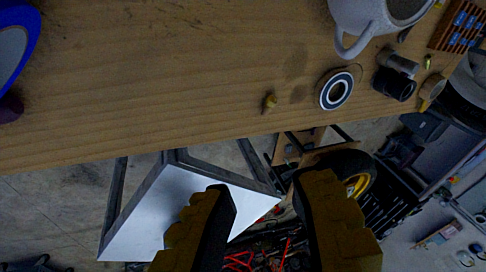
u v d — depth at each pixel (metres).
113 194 0.612
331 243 0.053
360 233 0.052
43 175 1.105
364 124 2.042
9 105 0.147
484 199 1.721
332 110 0.346
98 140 0.226
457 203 1.894
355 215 0.058
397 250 2.803
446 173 1.776
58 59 0.159
